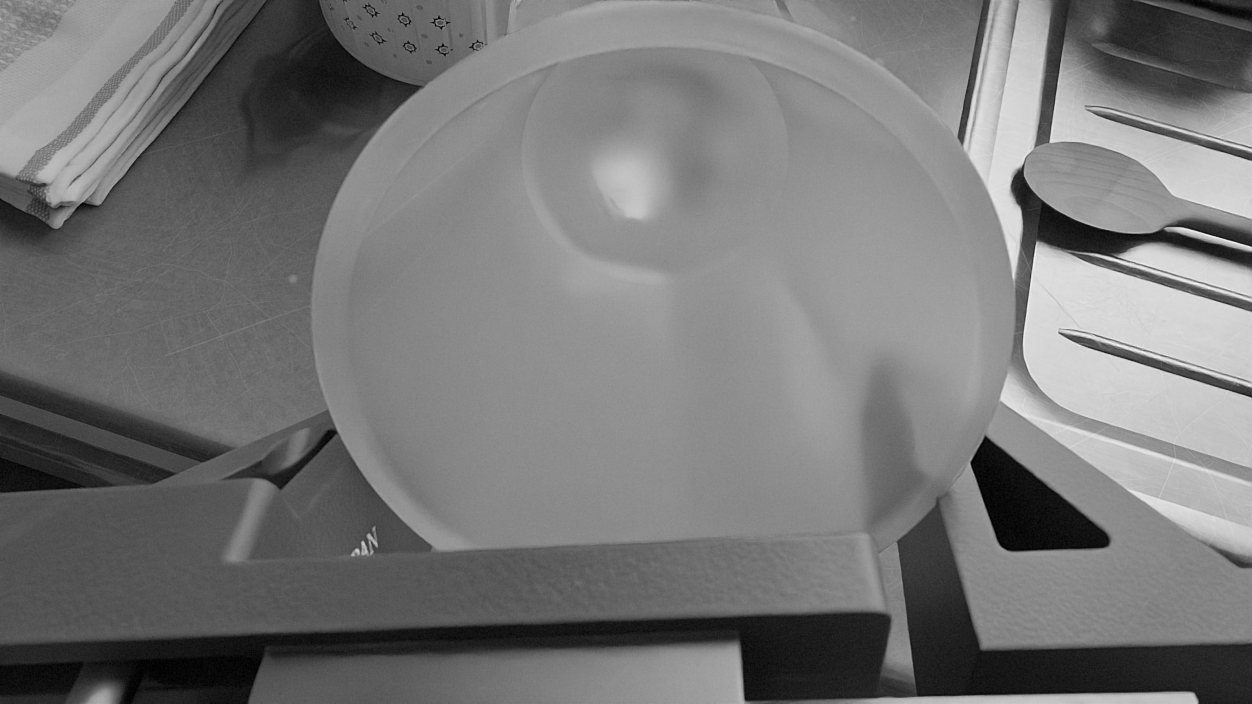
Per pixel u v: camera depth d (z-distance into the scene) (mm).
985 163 419
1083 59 461
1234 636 86
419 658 71
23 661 76
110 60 396
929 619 110
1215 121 449
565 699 67
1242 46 472
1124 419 378
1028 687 94
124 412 346
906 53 449
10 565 80
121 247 374
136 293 366
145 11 408
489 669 70
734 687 66
